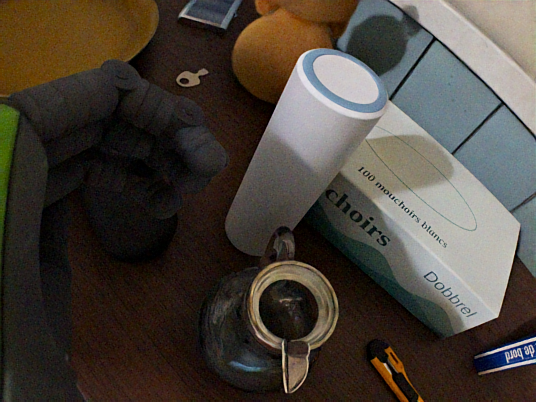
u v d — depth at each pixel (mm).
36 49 315
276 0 294
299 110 169
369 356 267
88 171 138
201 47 392
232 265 276
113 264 247
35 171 69
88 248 247
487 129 359
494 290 250
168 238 243
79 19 354
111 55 339
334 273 298
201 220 286
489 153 370
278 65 327
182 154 129
